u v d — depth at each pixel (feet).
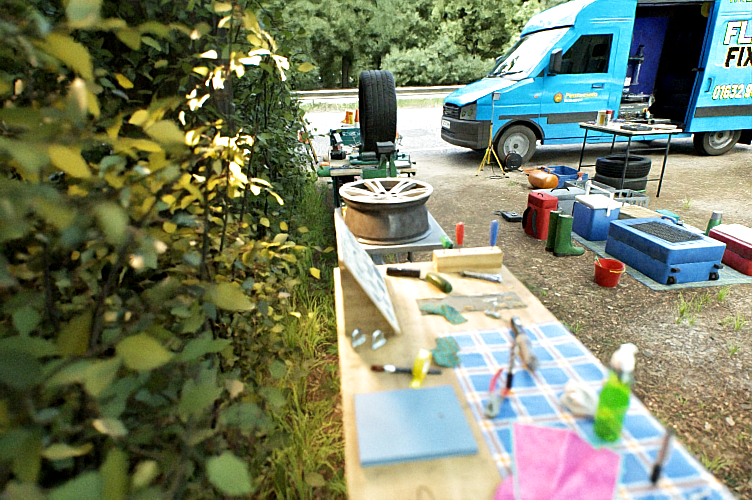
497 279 5.397
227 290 2.274
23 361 2.308
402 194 7.676
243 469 2.455
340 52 106.887
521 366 3.879
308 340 7.940
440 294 5.187
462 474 2.859
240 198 8.875
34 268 3.595
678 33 25.773
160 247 2.455
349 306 4.274
